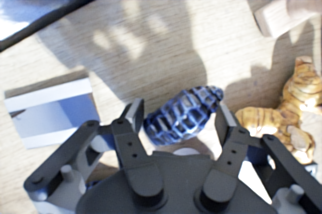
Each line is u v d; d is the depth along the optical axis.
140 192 0.056
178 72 0.155
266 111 0.148
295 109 0.142
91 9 0.134
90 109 0.152
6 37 0.145
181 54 0.150
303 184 0.066
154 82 0.156
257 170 0.100
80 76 0.150
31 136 0.156
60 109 0.150
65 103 0.149
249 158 0.103
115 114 0.162
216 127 0.143
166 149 0.177
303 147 0.125
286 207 0.064
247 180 0.199
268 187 0.086
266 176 0.094
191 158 0.085
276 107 0.172
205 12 0.141
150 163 0.070
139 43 0.145
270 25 0.129
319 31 0.150
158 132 0.132
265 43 0.151
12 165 0.173
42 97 0.146
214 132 0.175
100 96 0.157
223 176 0.063
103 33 0.141
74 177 0.077
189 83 0.158
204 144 0.178
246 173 0.195
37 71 0.145
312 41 0.153
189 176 0.074
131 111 0.127
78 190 0.071
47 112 0.150
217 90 0.133
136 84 0.156
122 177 0.072
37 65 0.144
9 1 0.102
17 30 0.143
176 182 0.071
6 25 0.126
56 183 0.069
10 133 0.161
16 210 0.193
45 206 0.065
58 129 0.156
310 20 0.147
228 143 0.086
